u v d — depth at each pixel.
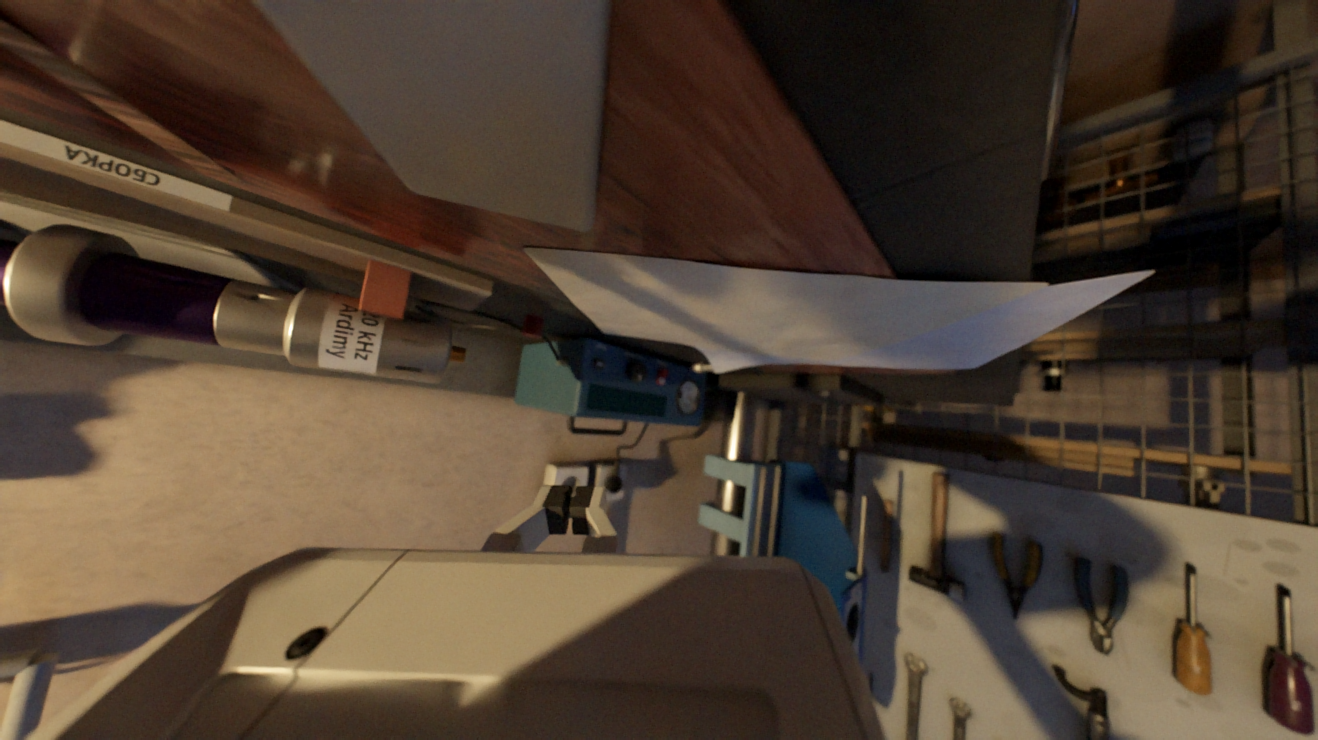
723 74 0.078
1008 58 0.071
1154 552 0.591
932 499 0.806
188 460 0.360
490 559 0.113
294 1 0.059
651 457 0.828
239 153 0.131
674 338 0.360
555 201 0.110
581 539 0.696
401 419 0.485
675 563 0.111
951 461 1.941
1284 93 0.599
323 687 0.082
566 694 0.080
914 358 0.311
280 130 0.115
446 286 0.252
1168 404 1.443
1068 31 0.148
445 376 0.502
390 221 0.173
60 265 0.150
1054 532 0.677
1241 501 1.294
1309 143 0.575
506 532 0.133
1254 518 0.531
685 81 0.080
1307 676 0.485
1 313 0.280
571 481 0.647
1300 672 0.477
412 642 0.089
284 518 0.409
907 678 0.811
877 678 0.854
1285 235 0.563
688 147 0.100
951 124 0.087
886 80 0.078
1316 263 0.556
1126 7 0.655
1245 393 0.570
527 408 0.612
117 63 0.096
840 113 0.088
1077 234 0.764
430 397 0.509
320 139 0.117
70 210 0.216
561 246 0.177
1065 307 0.184
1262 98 0.664
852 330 0.250
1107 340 0.725
